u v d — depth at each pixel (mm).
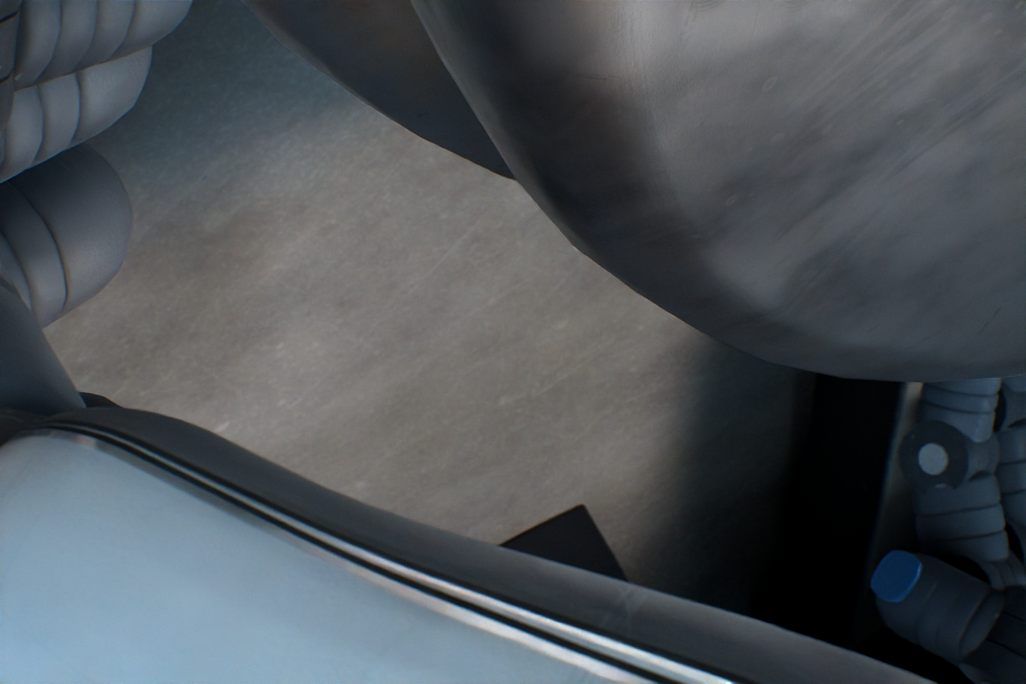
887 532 1253
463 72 405
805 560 1370
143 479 157
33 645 152
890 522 1244
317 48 473
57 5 232
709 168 418
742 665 147
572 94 389
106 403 310
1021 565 735
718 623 152
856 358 512
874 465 1199
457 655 148
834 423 1226
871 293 485
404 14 467
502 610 151
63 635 151
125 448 159
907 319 503
